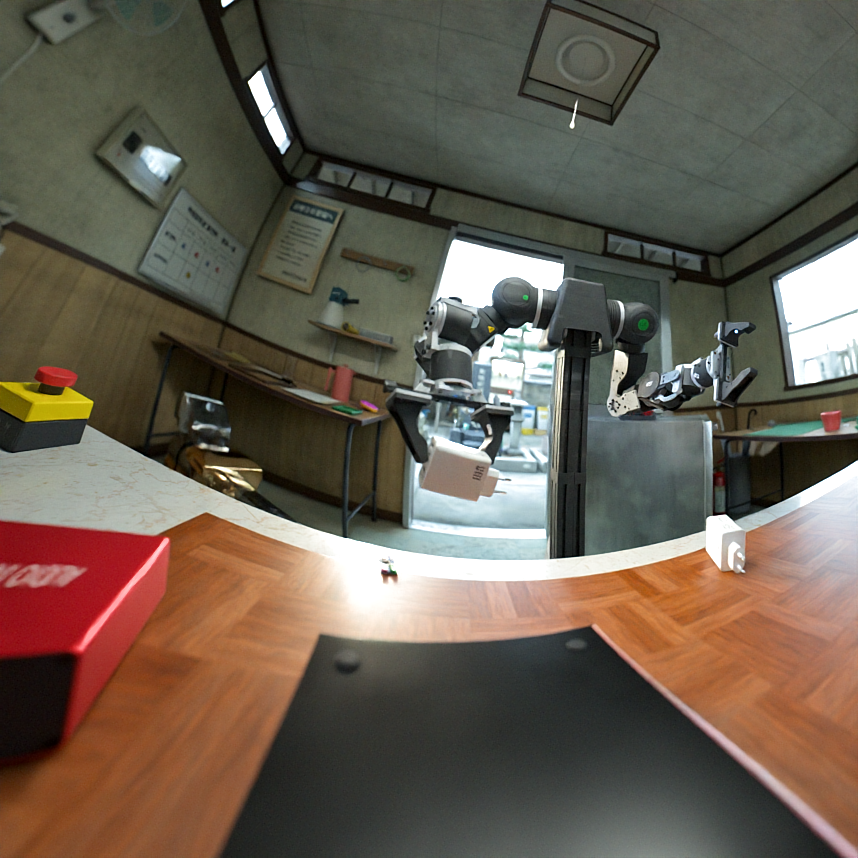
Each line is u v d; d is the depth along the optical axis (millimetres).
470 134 1833
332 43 1141
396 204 2015
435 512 1364
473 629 108
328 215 1701
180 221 628
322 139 1734
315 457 1006
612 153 2002
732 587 193
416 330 1717
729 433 1745
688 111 1702
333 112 1545
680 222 2700
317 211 1666
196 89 582
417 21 1162
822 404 1720
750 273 2752
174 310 578
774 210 2517
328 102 1469
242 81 892
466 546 1041
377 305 1661
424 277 1899
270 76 1120
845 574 158
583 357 665
